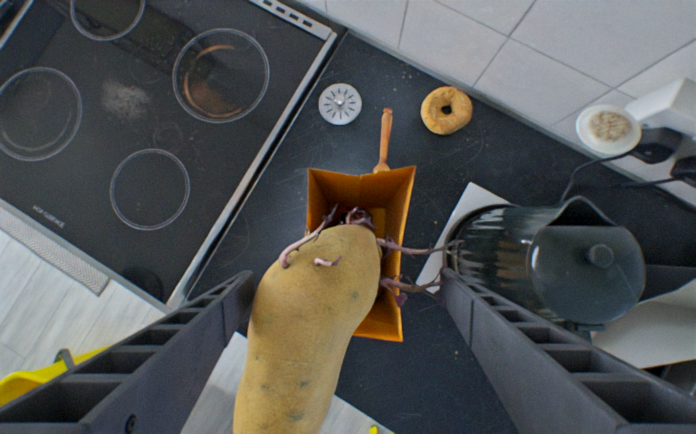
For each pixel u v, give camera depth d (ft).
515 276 1.296
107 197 2.117
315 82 2.232
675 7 1.089
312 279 0.471
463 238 1.792
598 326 1.183
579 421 0.222
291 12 2.141
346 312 0.478
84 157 2.151
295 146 2.129
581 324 1.188
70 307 5.172
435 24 1.732
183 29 2.198
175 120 2.140
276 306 0.461
